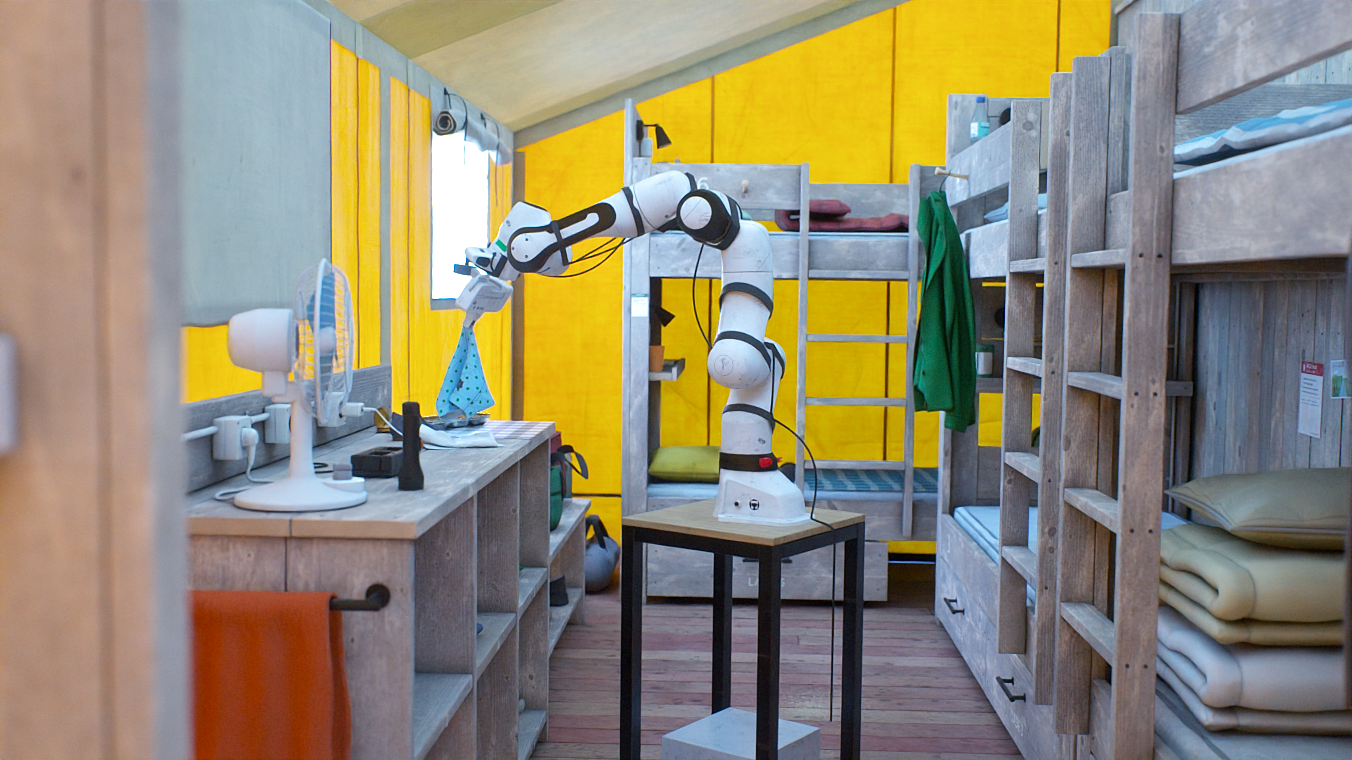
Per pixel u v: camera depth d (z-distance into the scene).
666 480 5.423
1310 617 2.313
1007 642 3.446
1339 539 2.352
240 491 2.319
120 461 0.772
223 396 2.489
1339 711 2.356
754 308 2.850
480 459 2.810
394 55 3.993
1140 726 2.380
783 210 5.202
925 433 6.094
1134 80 2.321
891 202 5.934
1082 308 2.763
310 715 2.004
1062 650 2.809
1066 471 2.785
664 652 4.547
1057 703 2.816
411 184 4.244
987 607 3.979
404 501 2.242
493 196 5.628
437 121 4.474
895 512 5.166
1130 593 2.366
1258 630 2.335
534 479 3.587
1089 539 2.792
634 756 2.912
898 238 5.149
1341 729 2.345
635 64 5.520
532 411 6.158
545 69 4.996
